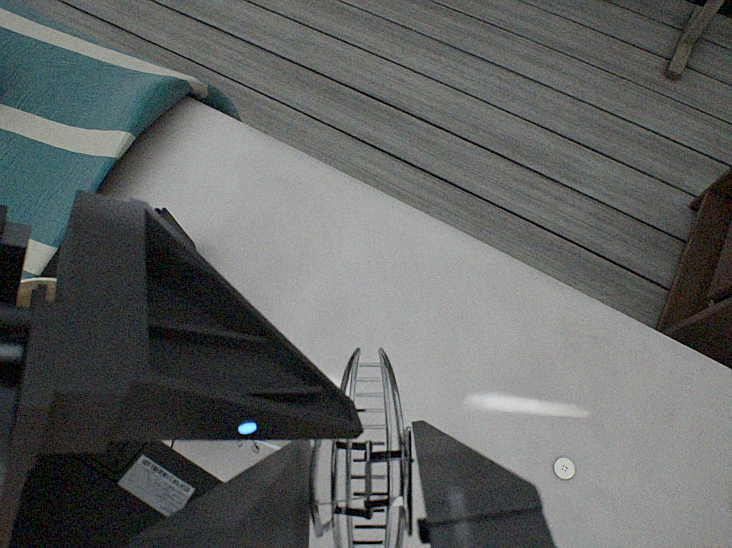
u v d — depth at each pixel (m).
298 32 1.447
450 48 1.414
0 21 0.696
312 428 0.139
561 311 0.519
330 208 0.570
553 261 1.150
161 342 0.137
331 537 0.439
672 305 1.015
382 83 1.365
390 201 0.581
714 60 1.390
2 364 0.107
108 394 0.095
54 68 0.657
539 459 0.462
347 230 0.559
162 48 1.432
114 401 0.097
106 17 1.489
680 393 0.484
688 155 1.262
